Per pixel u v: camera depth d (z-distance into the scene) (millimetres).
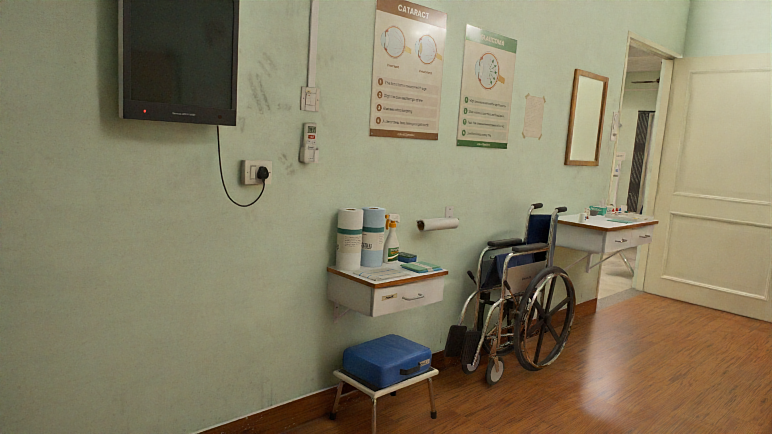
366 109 2292
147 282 1759
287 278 2141
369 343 2370
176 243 1807
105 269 1663
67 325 1612
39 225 1523
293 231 2127
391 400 2551
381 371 2148
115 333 1713
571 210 3685
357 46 2209
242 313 2023
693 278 4585
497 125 2944
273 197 2041
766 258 4194
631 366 3150
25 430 1575
